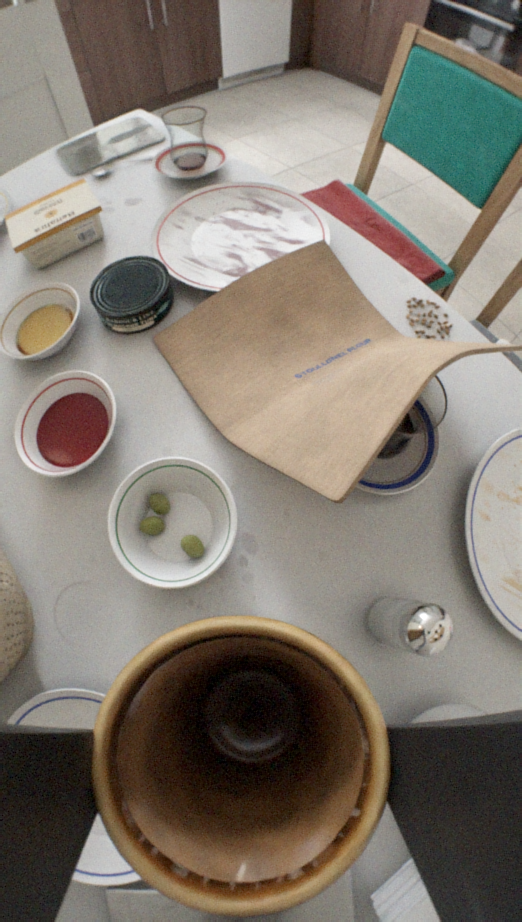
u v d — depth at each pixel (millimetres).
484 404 343
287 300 357
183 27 1433
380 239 773
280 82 2011
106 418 318
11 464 321
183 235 402
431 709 231
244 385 333
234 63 1782
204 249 397
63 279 393
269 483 317
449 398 344
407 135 661
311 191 824
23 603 269
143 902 193
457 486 316
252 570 294
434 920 168
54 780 59
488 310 695
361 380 243
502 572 284
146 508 301
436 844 55
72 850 59
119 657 271
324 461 220
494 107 483
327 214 427
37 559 294
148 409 338
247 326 354
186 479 301
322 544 301
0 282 397
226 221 414
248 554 298
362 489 293
